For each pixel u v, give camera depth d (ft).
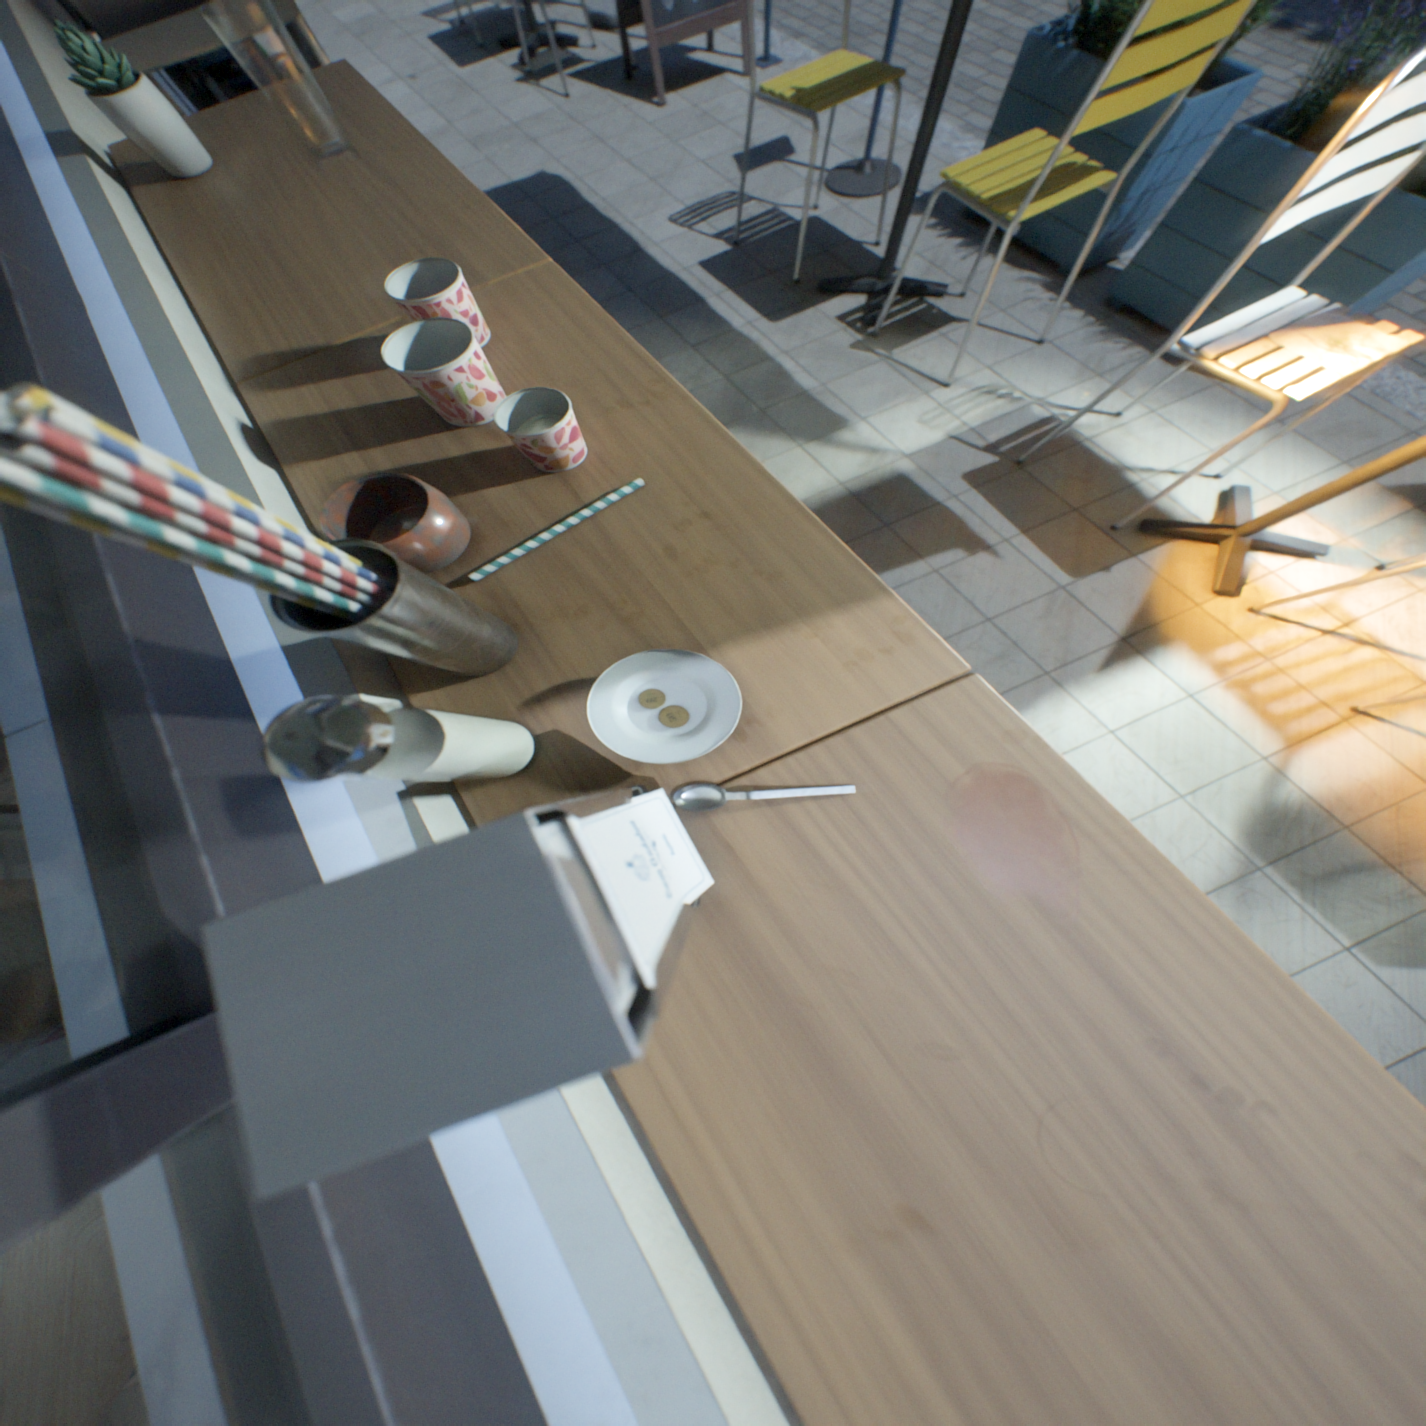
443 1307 0.563
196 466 1.112
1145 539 4.131
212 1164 0.550
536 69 7.324
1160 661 3.809
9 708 0.905
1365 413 4.303
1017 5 6.709
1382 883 3.234
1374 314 4.627
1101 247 4.788
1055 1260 0.651
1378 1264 0.622
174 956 0.624
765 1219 0.691
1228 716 3.639
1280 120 3.473
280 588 0.593
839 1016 0.758
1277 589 3.897
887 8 6.981
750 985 0.782
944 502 4.419
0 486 0.371
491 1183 0.652
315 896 0.401
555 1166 0.651
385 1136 0.345
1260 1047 0.699
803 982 0.776
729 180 6.104
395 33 8.074
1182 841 3.416
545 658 0.993
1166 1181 0.665
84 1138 0.427
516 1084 0.347
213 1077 0.524
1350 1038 0.694
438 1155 0.667
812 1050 0.748
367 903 0.395
